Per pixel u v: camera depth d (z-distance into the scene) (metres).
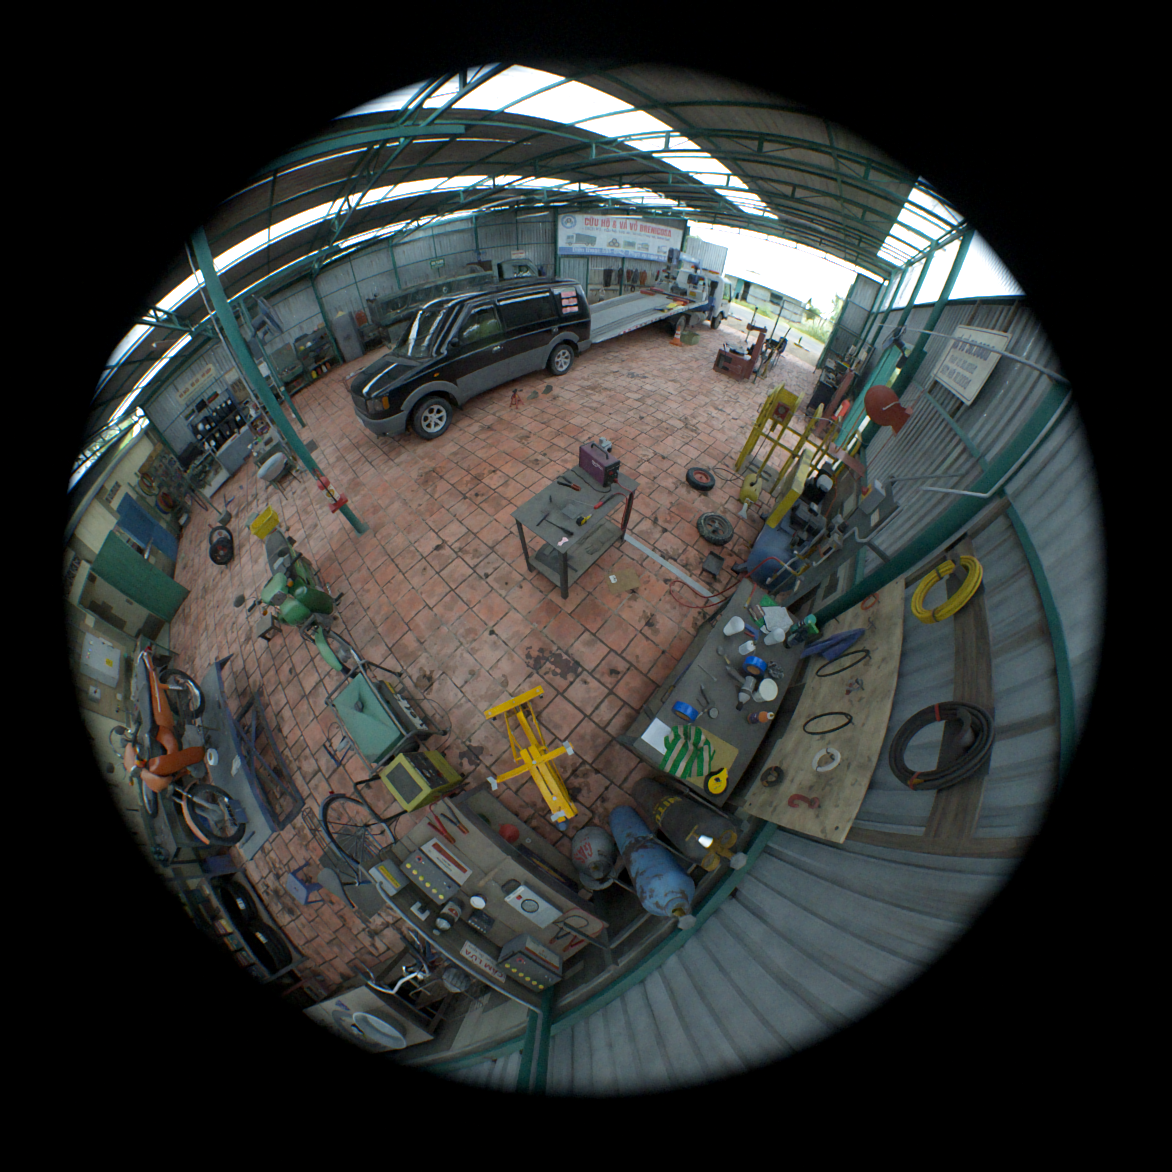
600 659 2.333
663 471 3.475
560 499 2.114
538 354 4.053
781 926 0.408
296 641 2.190
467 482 3.277
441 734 1.927
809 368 7.539
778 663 1.484
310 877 1.035
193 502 3.470
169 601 1.846
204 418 3.226
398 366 2.878
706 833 0.771
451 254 5.429
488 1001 0.541
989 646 0.304
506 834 1.456
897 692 0.757
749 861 0.796
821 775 0.712
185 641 1.857
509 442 3.675
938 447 0.996
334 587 2.527
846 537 1.183
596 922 0.827
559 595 2.599
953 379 0.726
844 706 0.852
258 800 0.967
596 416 4.055
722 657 1.505
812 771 0.771
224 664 1.668
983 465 0.506
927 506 1.033
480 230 5.050
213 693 1.250
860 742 0.644
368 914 1.003
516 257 6.356
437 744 1.920
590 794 1.811
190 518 3.100
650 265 7.877
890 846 0.277
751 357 4.866
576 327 4.158
